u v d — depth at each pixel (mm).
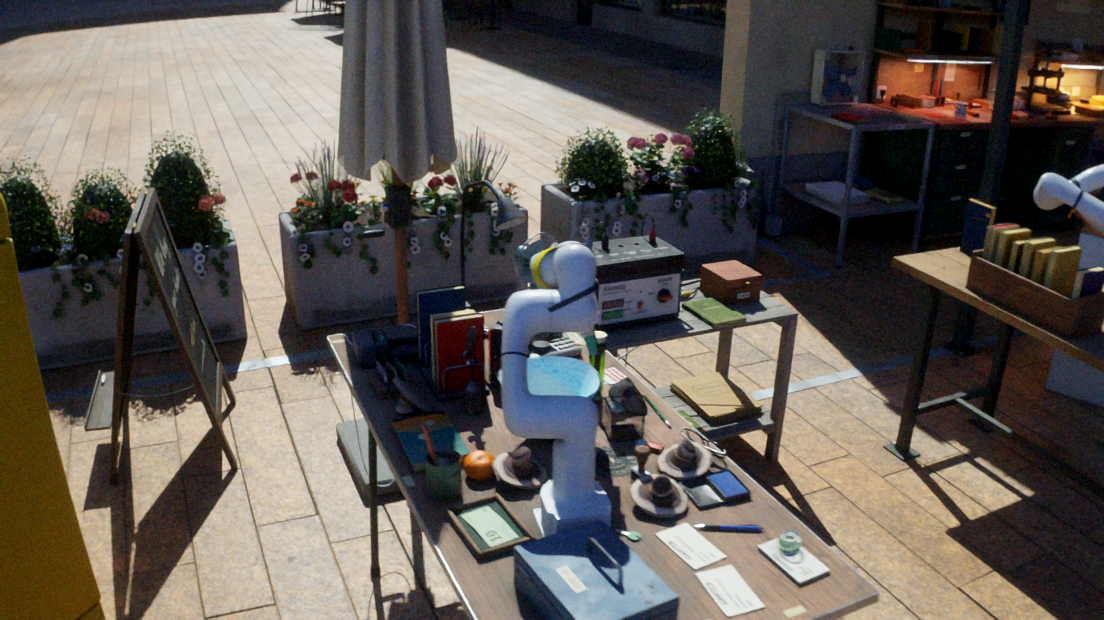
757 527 1790
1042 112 6001
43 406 2158
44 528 2200
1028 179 6132
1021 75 6523
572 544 1601
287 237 4302
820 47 5620
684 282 3434
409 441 2024
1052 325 2707
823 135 5889
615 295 2957
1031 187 6119
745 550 1736
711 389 3513
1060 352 3920
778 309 3221
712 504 1866
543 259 1841
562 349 2476
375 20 2653
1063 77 6142
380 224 4368
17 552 2121
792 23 5464
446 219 4485
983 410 3671
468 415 2190
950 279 3104
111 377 3401
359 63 2741
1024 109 6110
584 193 4879
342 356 2458
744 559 1710
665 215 5023
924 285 3211
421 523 1803
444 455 1898
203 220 4086
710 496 1899
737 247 5323
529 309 1708
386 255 4413
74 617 2323
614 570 1537
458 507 1820
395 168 2778
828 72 5548
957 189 5629
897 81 5933
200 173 4031
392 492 3145
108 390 3303
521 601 1587
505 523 1782
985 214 3246
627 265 2936
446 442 2026
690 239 5156
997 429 3315
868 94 5928
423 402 2149
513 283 4774
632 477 1938
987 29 5948
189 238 4148
